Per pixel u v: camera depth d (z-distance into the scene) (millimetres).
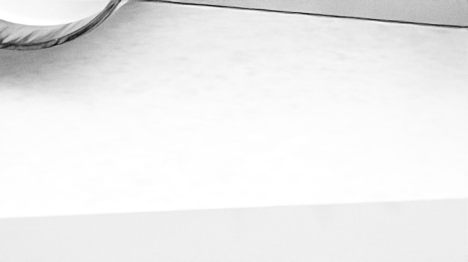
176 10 331
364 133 238
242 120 245
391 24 316
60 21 255
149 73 276
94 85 267
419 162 223
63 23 255
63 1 252
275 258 56
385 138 235
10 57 288
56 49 294
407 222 62
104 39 303
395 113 249
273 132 238
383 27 313
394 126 242
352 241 59
